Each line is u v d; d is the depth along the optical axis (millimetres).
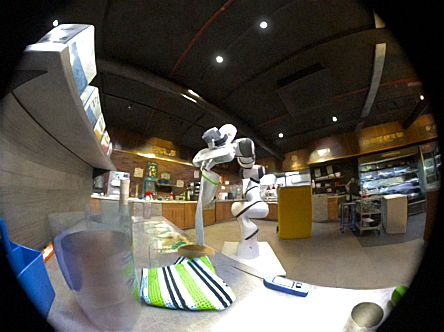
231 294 156
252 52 1052
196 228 375
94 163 518
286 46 844
